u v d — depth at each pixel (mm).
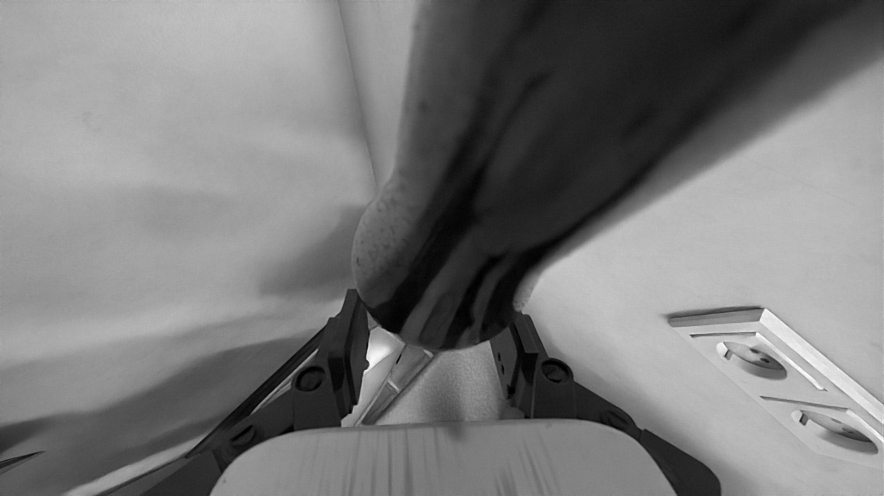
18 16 180
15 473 465
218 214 400
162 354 530
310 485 63
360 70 380
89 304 352
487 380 448
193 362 632
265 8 272
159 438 782
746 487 413
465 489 63
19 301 293
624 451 72
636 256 264
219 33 260
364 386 386
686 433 430
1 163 218
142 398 584
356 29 327
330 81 382
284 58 317
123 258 343
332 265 823
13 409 378
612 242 273
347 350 109
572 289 380
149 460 839
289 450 69
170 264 400
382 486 63
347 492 62
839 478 275
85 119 235
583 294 370
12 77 194
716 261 213
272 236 524
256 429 91
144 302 413
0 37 180
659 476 69
